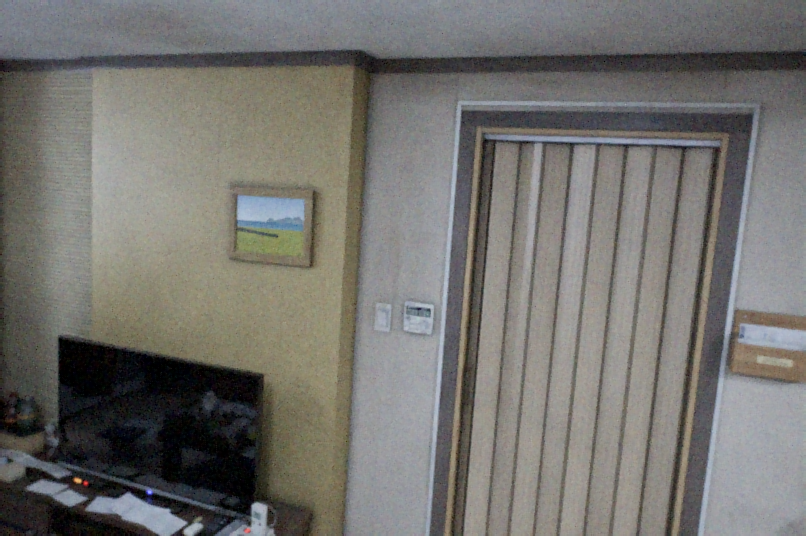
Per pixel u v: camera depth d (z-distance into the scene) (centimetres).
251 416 234.4
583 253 230.4
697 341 212.9
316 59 237.6
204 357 272.5
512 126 228.8
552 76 222.7
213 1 179.8
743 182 203.2
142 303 282.6
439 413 249.7
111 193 283.4
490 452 254.2
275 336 258.0
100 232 288.0
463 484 254.1
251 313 261.4
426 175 243.4
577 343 233.3
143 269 280.6
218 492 243.5
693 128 207.1
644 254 222.6
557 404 240.9
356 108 239.6
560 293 238.2
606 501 236.2
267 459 265.1
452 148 238.6
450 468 250.5
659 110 211.0
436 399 249.6
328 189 242.9
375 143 250.0
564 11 167.6
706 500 216.1
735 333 207.2
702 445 215.0
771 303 204.1
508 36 196.6
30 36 243.1
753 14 159.8
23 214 310.1
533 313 239.4
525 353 241.0
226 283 264.6
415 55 231.9
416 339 251.2
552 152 232.0
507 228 242.8
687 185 218.1
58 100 294.8
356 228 251.2
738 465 212.1
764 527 210.9
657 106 210.5
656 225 221.5
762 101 199.8
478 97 233.1
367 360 260.2
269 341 259.3
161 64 264.9
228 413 238.2
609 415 234.0
